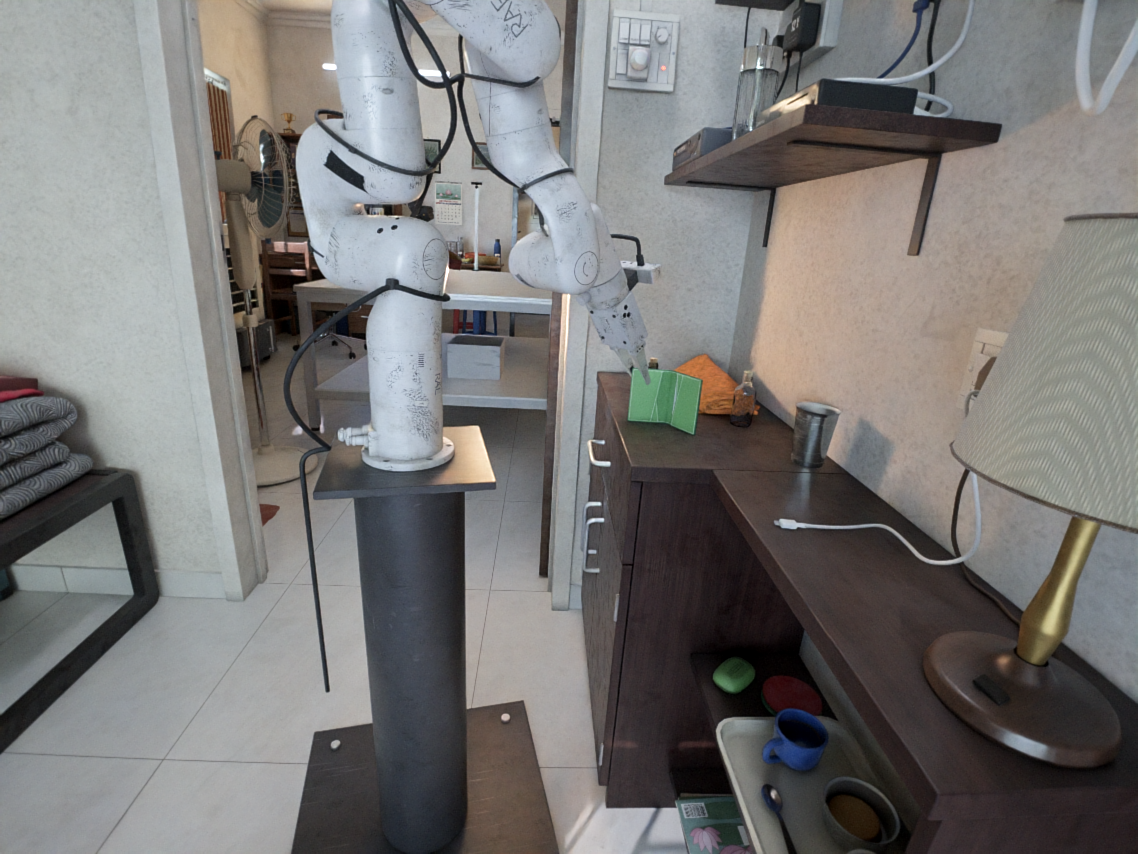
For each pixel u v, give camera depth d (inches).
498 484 94.10
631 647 36.26
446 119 200.34
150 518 58.13
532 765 43.69
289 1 175.83
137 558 56.38
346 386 112.28
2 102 45.05
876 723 15.75
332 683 50.94
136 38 44.08
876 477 30.32
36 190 47.38
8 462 46.23
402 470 28.16
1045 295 12.95
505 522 81.85
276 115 197.34
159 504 57.65
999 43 22.61
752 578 34.91
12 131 45.80
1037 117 20.73
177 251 48.87
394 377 27.19
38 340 51.61
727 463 33.10
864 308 32.13
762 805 26.55
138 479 56.64
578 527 60.61
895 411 28.91
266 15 184.34
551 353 59.91
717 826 35.46
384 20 22.38
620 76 45.65
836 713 33.07
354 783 41.22
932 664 16.74
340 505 83.65
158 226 48.85
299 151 24.92
